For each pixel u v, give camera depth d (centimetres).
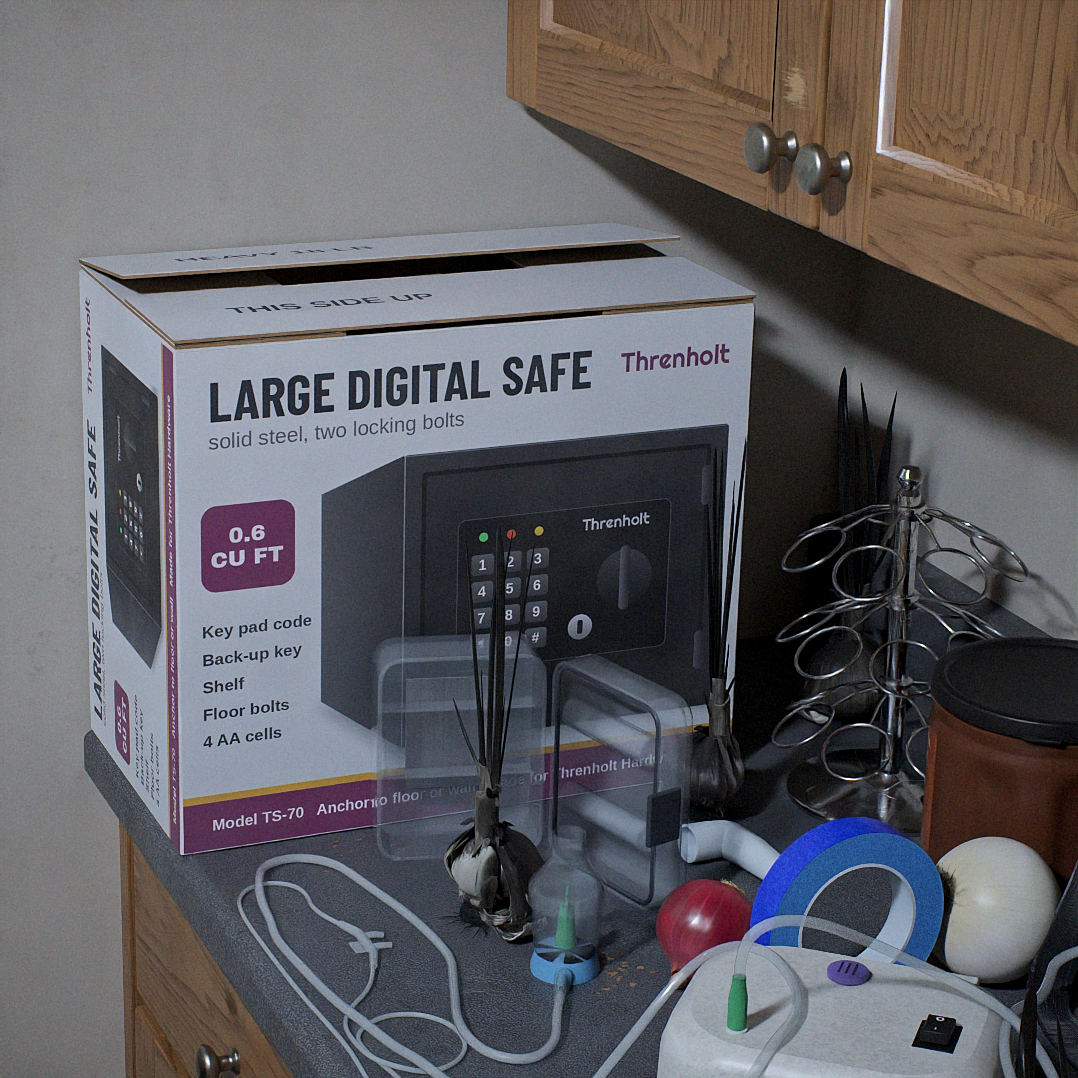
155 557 182.6
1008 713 171.7
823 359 220.9
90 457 196.0
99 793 207.0
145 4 190.1
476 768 174.4
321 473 180.1
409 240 199.8
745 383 190.9
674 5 174.6
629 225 210.3
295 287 187.0
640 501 190.4
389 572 184.3
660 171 209.9
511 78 199.4
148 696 188.0
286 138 197.2
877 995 150.5
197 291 186.8
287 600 181.9
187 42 192.1
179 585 178.5
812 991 150.7
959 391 207.9
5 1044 210.3
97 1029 213.1
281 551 180.6
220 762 183.6
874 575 216.2
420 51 199.2
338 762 187.1
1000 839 170.1
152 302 182.0
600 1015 165.7
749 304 189.2
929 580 210.7
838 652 208.1
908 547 190.3
